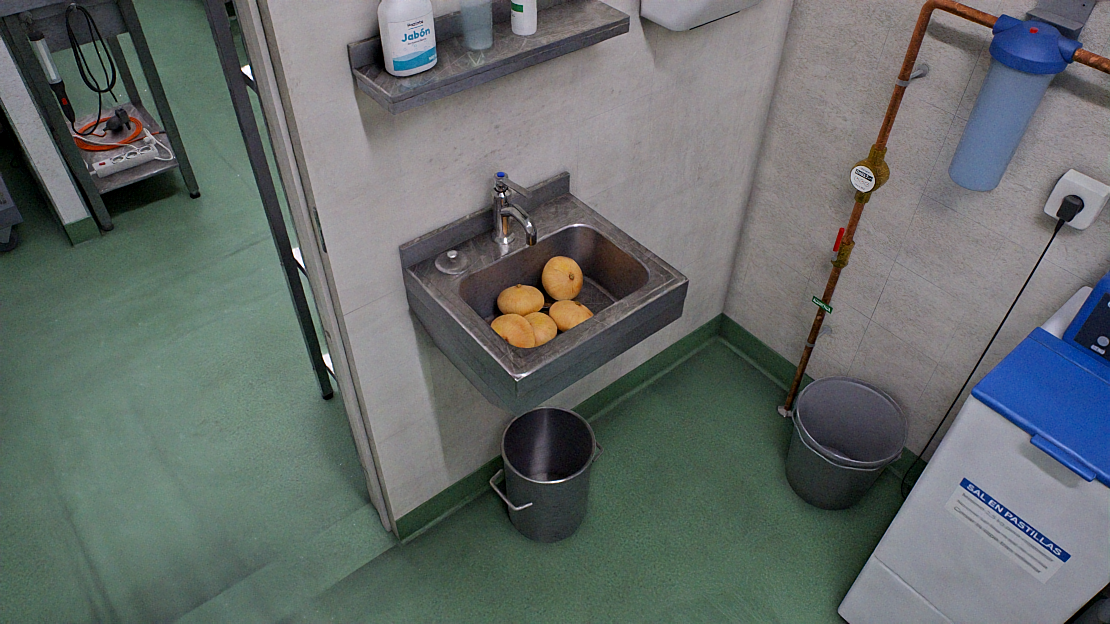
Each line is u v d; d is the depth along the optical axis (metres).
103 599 1.838
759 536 1.996
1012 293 1.643
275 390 2.327
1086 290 1.455
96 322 2.524
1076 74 1.358
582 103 1.496
